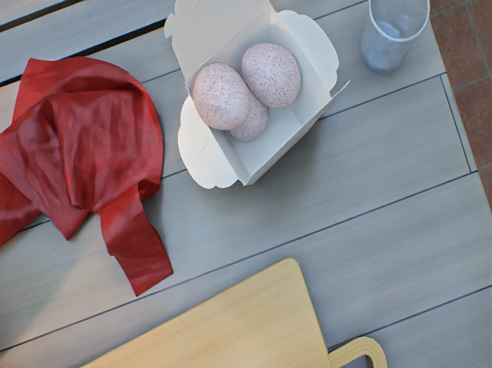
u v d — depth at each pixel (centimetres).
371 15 67.5
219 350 58.0
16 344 61.3
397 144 63.9
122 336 60.9
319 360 57.2
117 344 60.8
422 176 62.9
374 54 66.4
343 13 67.8
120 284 62.2
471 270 60.4
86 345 60.9
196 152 56.7
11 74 101.4
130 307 61.5
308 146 64.4
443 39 146.3
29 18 105.0
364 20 67.4
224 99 52.1
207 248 62.5
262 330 58.2
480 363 58.4
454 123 64.1
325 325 60.0
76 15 103.2
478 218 61.6
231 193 63.7
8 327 61.8
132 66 67.7
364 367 58.9
